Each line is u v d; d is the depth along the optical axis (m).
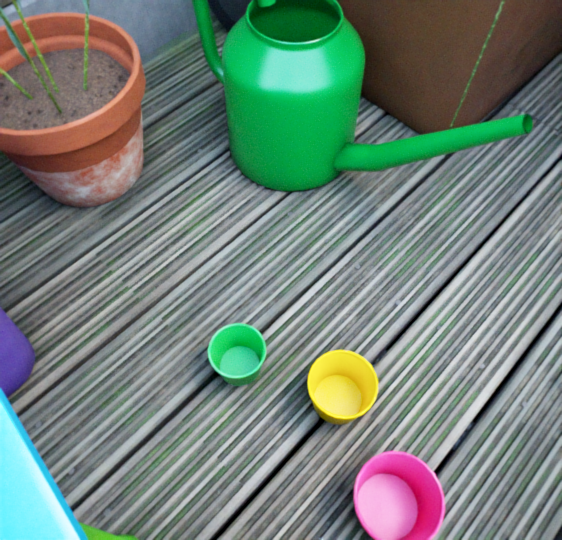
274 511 0.519
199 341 0.610
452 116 0.728
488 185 0.742
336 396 0.574
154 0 0.850
